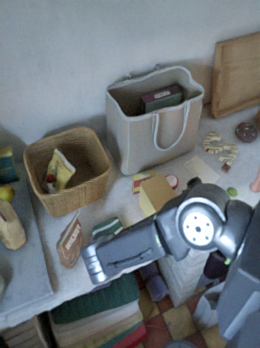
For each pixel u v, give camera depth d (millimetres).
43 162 1320
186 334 1691
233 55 1415
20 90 1107
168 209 602
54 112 1228
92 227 1146
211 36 1321
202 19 1246
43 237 1116
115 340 1542
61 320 1268
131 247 675
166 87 1341
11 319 955
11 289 988
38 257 1053
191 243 584
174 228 602
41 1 951
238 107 1540
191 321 1731
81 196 1126
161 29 1195
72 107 1249
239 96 1543
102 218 1170
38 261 1045
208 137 1413
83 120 1316
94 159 1252
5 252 1060
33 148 1297
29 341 1186
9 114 1149
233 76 1470
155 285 1740
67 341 1370
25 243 1081
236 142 1422
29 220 1134
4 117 1148
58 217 1167
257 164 1349
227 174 1312
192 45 1308
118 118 1140
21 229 1033
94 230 1111
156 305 1775
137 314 1550
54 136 1190
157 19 1160
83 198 1146
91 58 1146
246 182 1290
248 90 1549
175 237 606
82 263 1065
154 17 1149
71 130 1210
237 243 539
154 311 1755
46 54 1064
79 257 1077
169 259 1638
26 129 1223
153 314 1746
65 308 1287
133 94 1278
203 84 1487
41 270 1027
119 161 1269
